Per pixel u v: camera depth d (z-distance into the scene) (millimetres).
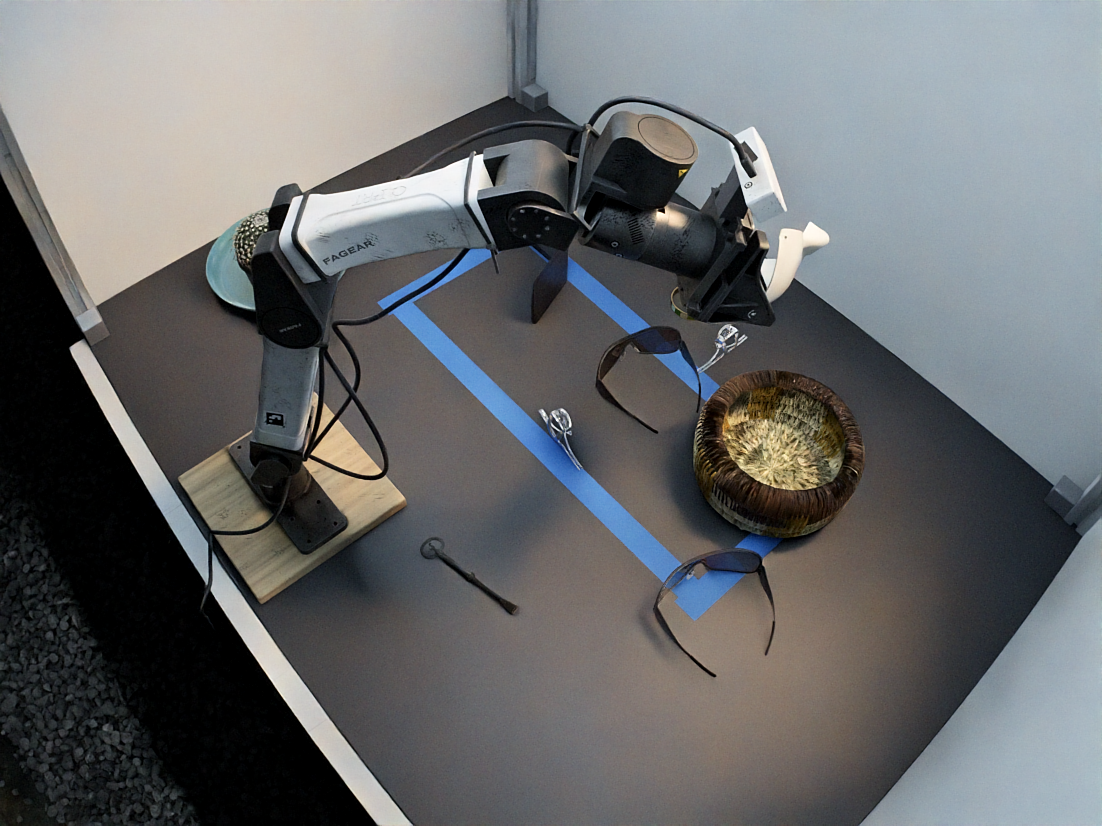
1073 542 1085
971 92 930
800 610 1024
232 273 1322
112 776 1570
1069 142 860
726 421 1166
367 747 907
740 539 1081
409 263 1352
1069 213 909
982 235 1032
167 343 1240
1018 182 946
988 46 876
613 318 1296
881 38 988
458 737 920
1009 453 1173
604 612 1017
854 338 1292
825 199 1219
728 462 1036
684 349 1226
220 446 1135
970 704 885
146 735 1625
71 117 1049
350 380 1210
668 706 949
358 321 822
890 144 1072
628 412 1164
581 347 1260
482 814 869
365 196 700
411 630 994
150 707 1666
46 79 985
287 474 991
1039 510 1116
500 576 1040
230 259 1341
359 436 1154
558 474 1130
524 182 654
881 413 1208
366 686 949
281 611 999
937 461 1161
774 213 653
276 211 729
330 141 1418
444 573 1040
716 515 1101
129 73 1073
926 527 1097
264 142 1323
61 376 2186
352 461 1110
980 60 895
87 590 1821
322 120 1377
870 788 890
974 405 1195
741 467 1129
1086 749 394
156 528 1916
